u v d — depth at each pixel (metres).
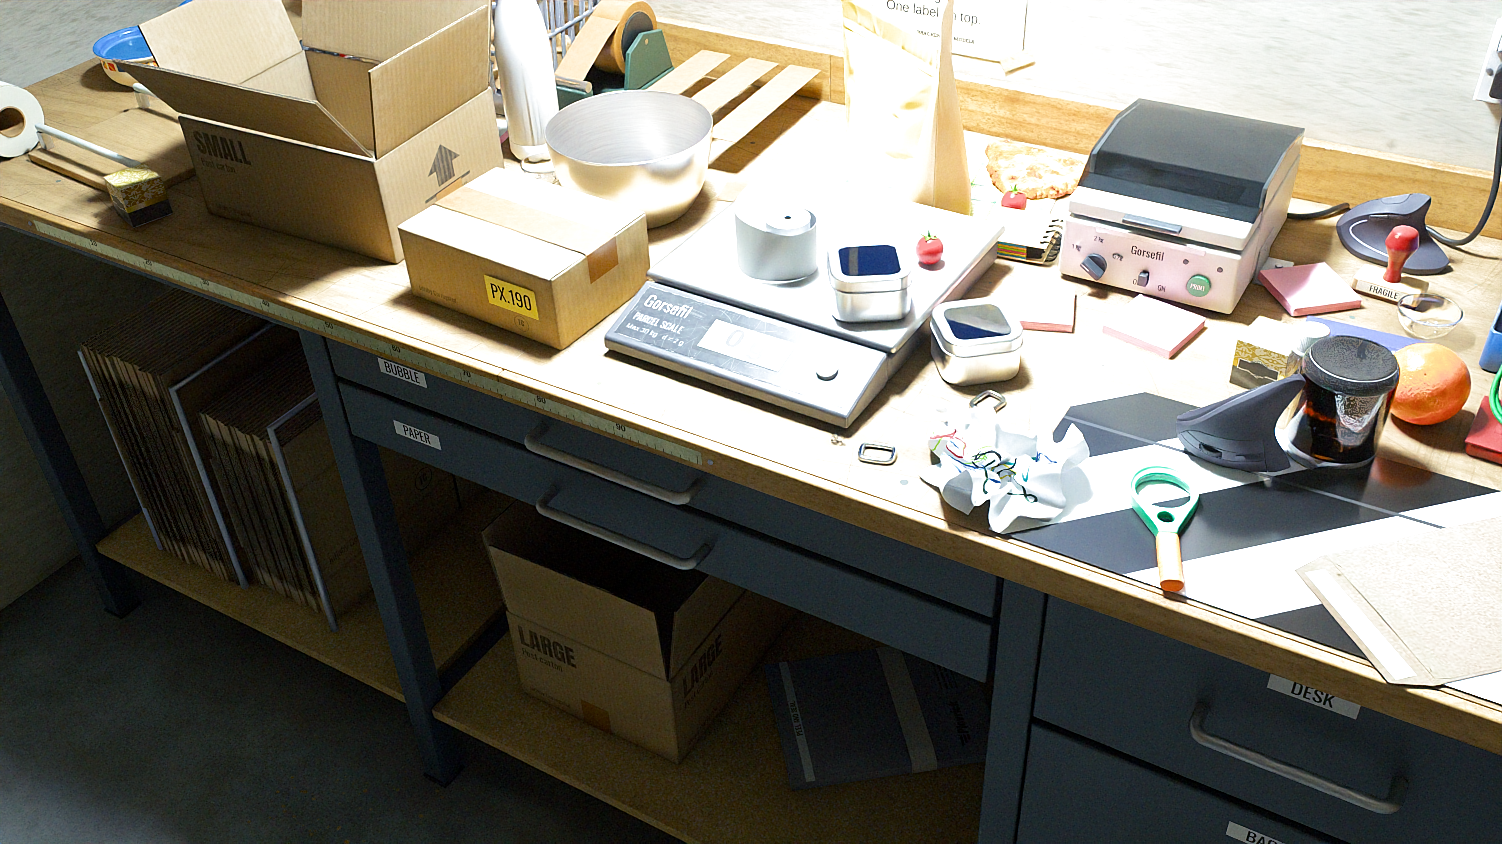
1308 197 1.621
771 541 1.380
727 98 1.809
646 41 1.883
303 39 1.771
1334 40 1.528
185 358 2.014
